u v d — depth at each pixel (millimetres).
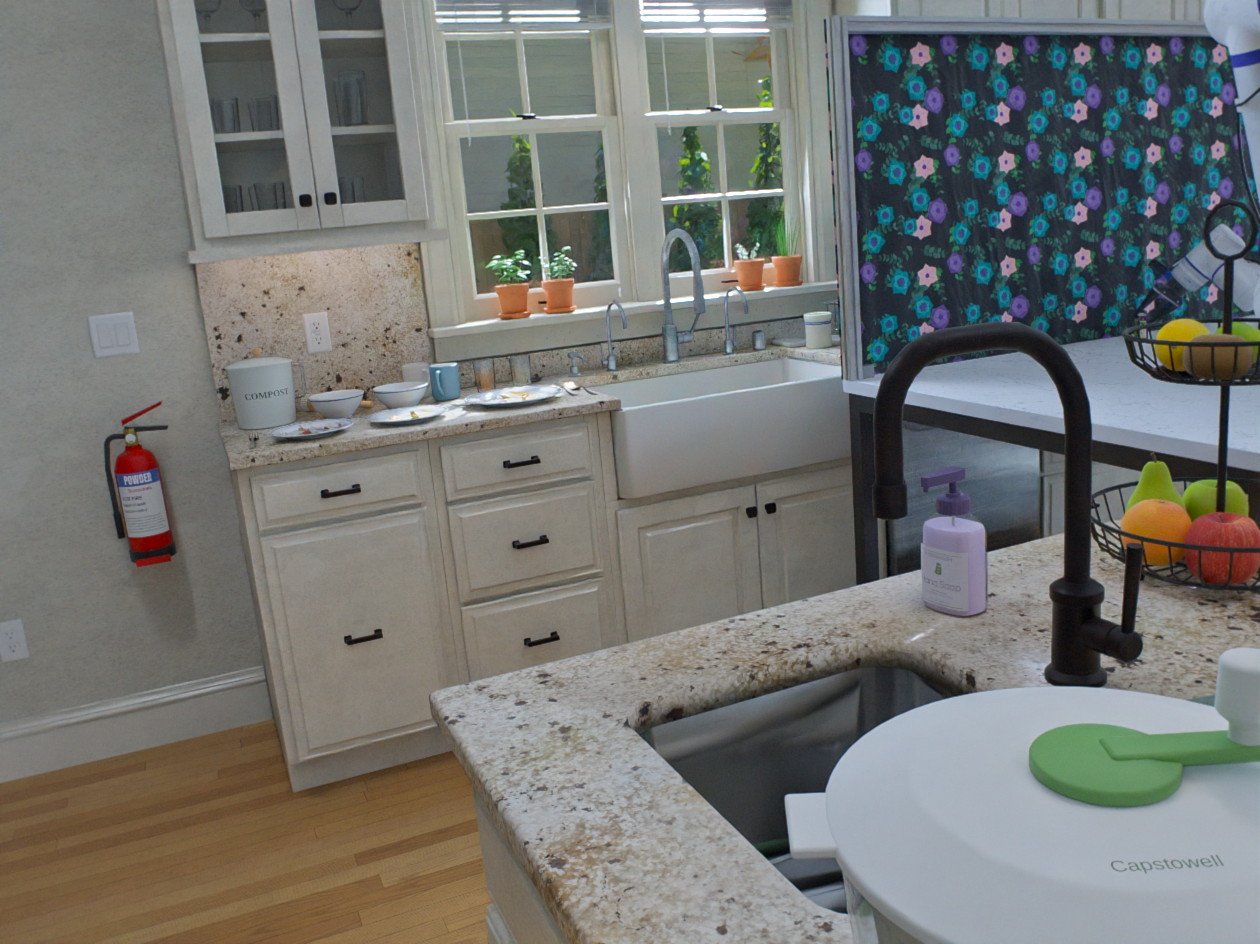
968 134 2974
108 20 2722
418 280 3151
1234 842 430
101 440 2892
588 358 3414
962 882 435
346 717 2671
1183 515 1153
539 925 856
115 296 2845
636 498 2921
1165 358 1148
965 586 1129
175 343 2928
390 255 3105
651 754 907
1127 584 893
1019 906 417
